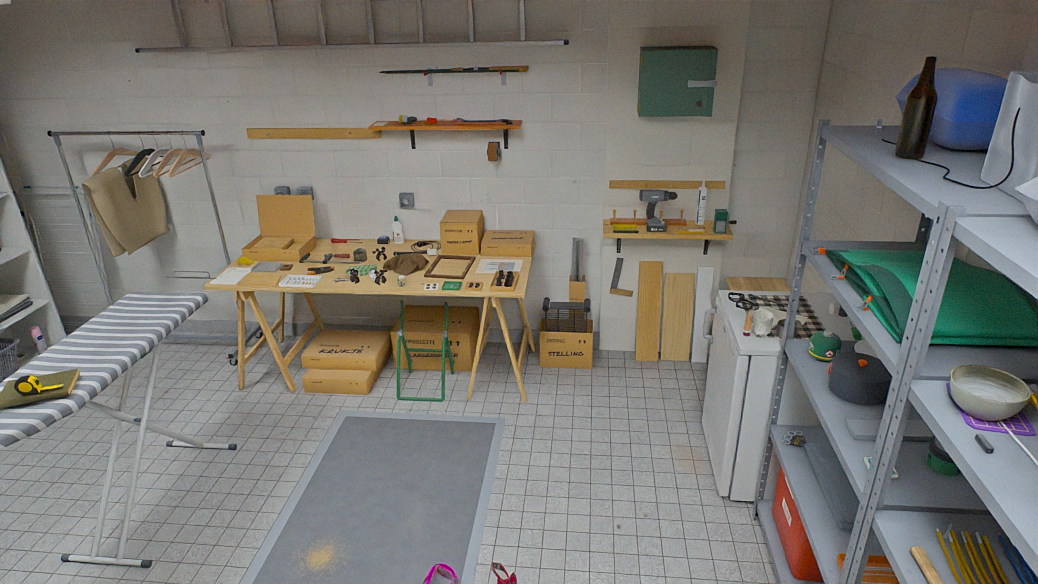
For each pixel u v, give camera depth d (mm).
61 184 4255
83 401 2408
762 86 3542
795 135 3634
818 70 3477
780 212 3831
